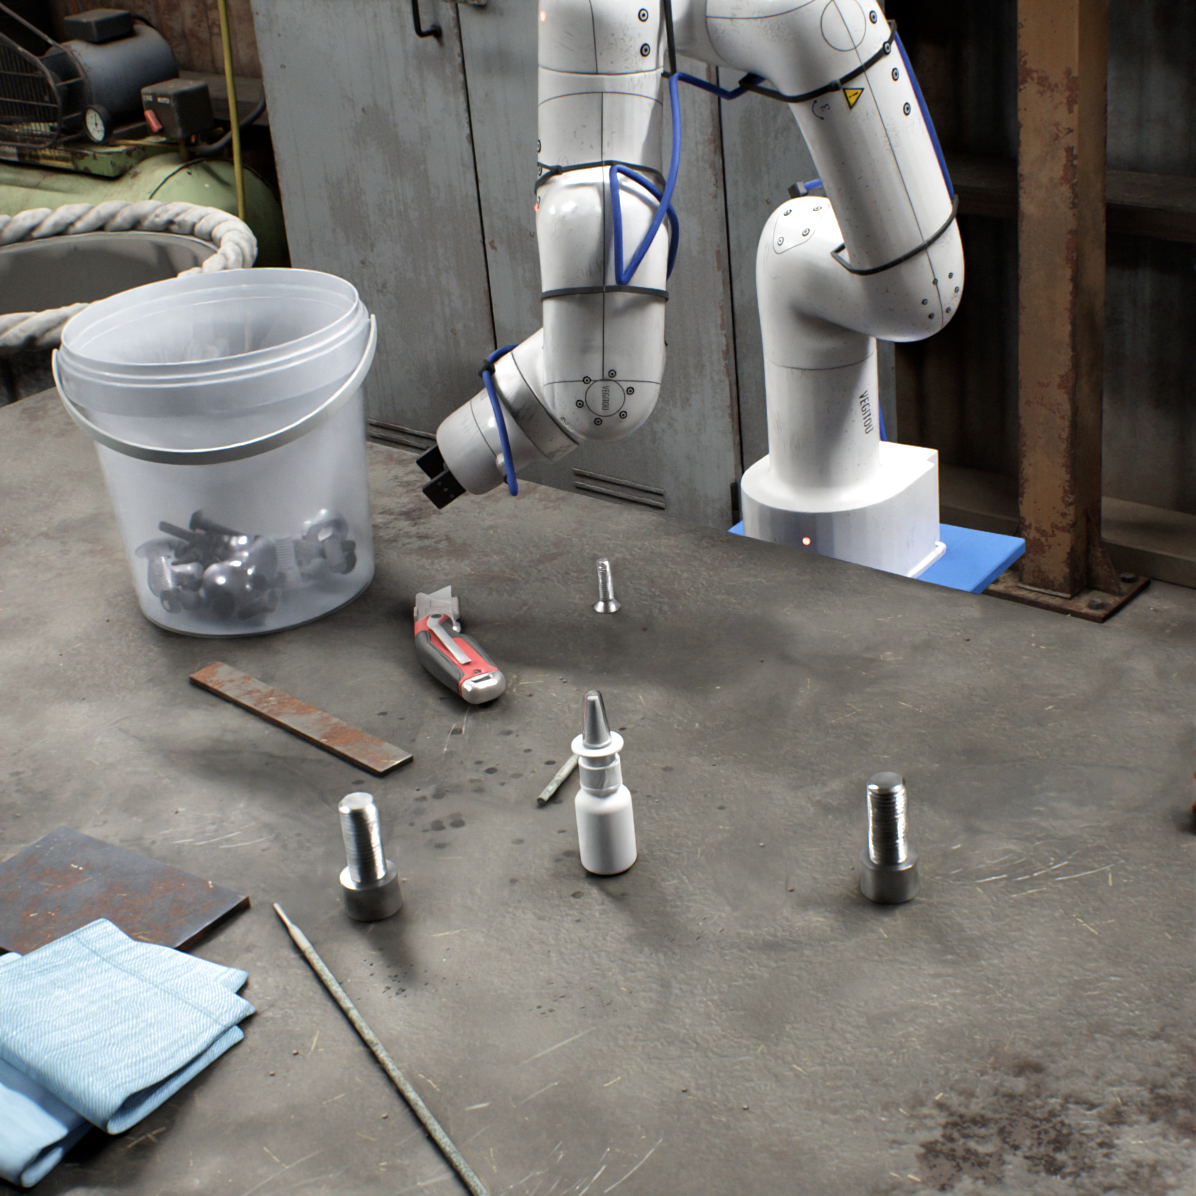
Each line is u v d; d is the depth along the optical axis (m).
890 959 1.047
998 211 3.093
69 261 2.944
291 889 1.150
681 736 1.264
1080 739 1.221
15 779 1.286
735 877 1.124
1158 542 3.168
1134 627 3.042
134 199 3.719
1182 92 3.018
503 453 1.361
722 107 2.832
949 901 1.087
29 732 1.340
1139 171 3.100
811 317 1.469
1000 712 1.257
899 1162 0.915
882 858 1.085
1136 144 3.092
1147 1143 0.912
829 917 1.083
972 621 1.365
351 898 1.112
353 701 1.339
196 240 2.878
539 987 1.051
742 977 1.044
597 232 1.292
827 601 1.409
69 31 3.815
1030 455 3.062
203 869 1.176
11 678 1.411
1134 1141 0.914
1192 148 3.029
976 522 3.336
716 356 2.978
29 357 2.561
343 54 3.228
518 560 1.510
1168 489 3.282
